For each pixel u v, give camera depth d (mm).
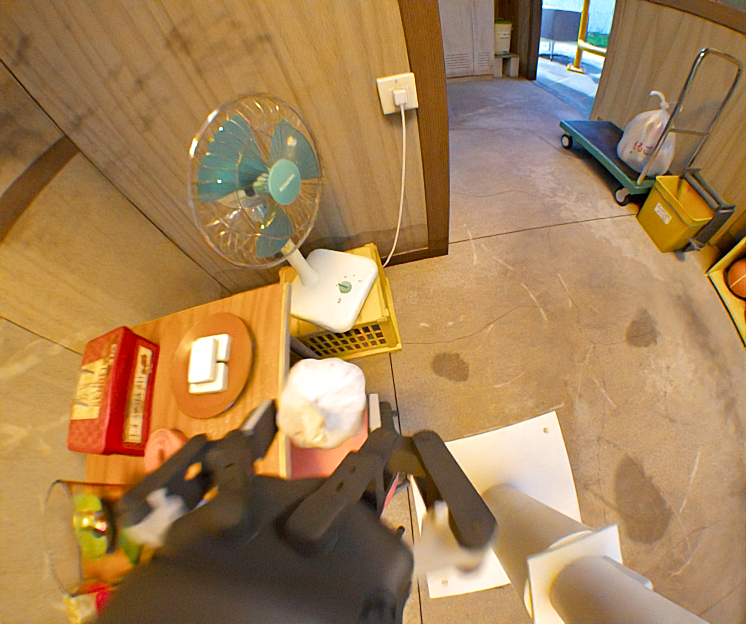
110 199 533
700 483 351
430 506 83
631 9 467
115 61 281
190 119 461
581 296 795
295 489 81
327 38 365
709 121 435
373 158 638
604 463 533
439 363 836
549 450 604
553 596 164
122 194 583
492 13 1293
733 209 429
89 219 467
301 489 81
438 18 329
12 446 208
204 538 56
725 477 305
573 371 695
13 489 178
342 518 64
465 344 843
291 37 353
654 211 727
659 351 607
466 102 1678
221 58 361
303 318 716
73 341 404
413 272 1026
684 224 581
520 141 1292
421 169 676
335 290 721
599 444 566
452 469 83
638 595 81
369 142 595
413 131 573
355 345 942
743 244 404
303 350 518
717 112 340
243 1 271
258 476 88
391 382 847
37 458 250
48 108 282
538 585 186
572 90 1572
